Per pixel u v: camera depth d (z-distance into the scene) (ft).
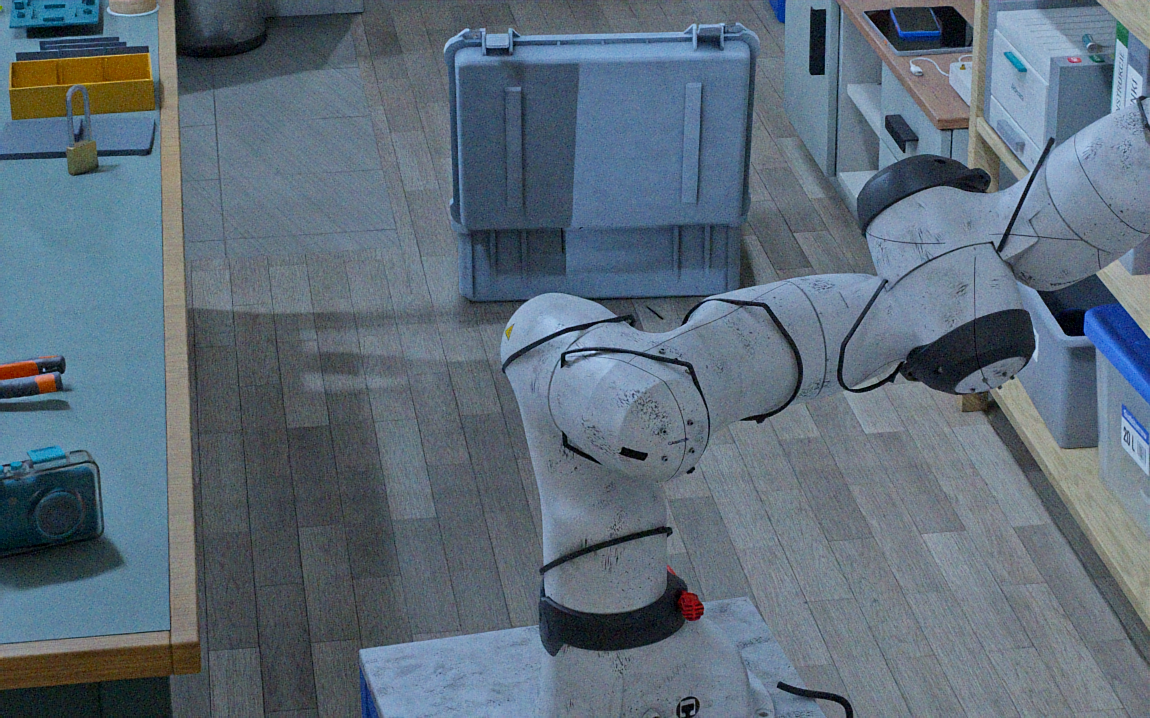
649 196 15.774
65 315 9.993
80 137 11.645
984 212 8.101
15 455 8.951
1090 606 12.980
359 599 13.116
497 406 15.056
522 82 15.163
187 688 12.390
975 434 14.674
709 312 7.975
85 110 11.289
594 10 21.667
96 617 7.979
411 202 17.890
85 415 9.221
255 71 20.377
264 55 20.720
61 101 11.952
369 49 20.841
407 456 14.507
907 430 14.733
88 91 11.956
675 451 7.628
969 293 7.980
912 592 13.121
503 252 16.224
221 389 15.296
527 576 13.304
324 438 14.715
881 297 8.143
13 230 10.762
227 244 17.261
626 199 15.782
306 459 14.488
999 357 7.963
